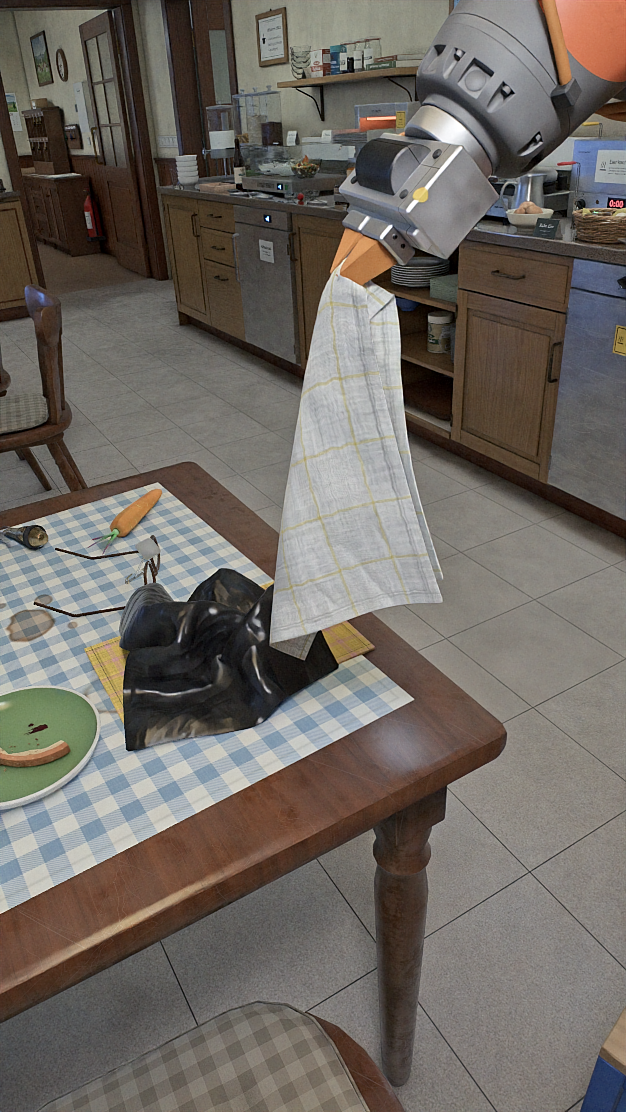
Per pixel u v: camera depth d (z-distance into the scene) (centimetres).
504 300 249.8
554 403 244.2
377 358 49.9
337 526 55.0
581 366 226.8
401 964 92.3
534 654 197.3
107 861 61.6
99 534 110.5
